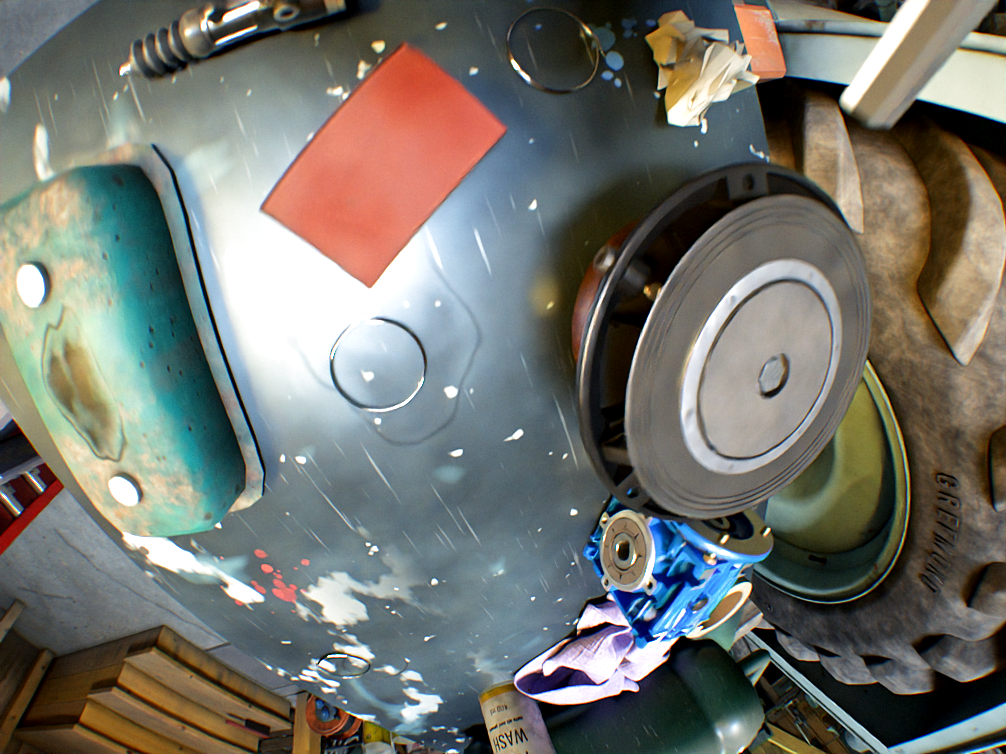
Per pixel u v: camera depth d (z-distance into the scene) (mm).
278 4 87
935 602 231
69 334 92
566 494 255
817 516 544
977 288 145
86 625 997
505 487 238
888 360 260
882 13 533
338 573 230
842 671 403
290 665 259
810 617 500
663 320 113
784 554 659
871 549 412
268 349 167
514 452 229
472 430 215
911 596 270
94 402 104
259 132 128
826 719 2178
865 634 354
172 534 143
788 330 124
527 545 265
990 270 134
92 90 88
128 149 105
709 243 105
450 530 239
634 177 185
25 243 73
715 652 386
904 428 264
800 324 124
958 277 157
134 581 1007
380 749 1284
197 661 1169
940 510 225
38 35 334
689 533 181
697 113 152
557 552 277
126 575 987
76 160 97
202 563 197
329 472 200
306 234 111
